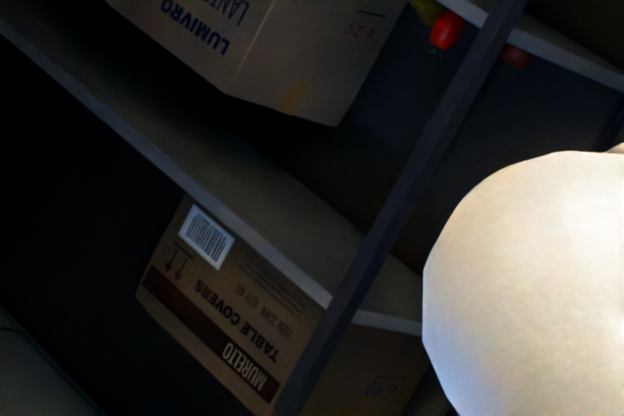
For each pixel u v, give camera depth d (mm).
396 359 3496
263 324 3391
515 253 88
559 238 87
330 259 3456
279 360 3351
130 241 4295
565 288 86
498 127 3670
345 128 3928
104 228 4360
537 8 3657
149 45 4366
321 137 3968
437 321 91
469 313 89
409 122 3818
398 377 3527
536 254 87
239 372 3408
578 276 86
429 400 3667
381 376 3491
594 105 3532
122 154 4363
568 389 85
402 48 3863
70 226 4439
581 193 89
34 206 4536
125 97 3845
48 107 4565
